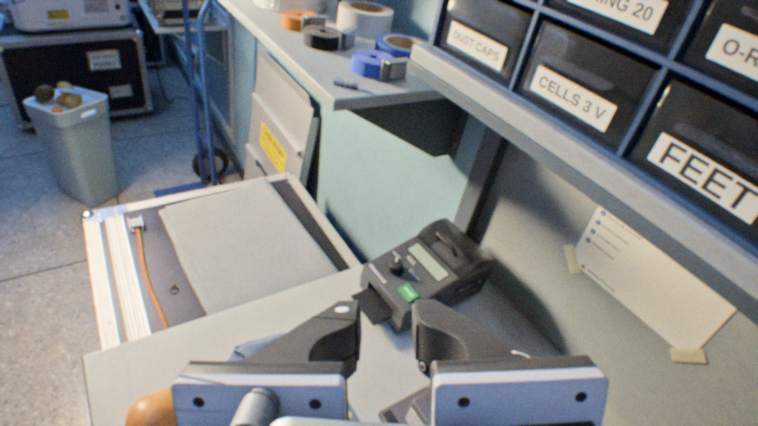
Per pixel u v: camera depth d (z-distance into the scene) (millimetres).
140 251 1038
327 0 1070
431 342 150
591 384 98
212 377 102
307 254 1095
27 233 1845
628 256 569
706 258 270
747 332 456
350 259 1143
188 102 3037
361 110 703
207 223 1147
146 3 1979
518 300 768
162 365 583
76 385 1367
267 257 1086
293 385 99
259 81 1694
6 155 2250
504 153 722
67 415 1285
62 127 1720
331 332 146
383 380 623
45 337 1478
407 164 1034
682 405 539
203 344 621
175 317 918
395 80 694
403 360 655
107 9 2317
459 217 824
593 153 329
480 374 102
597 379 98
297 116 1448
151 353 594
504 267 781
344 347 151
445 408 100
